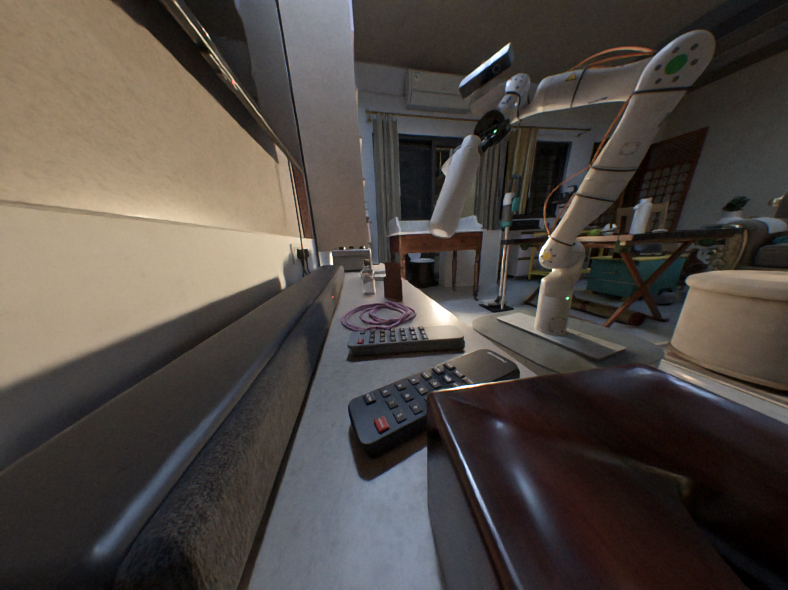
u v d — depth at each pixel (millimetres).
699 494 60
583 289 2414
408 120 2744
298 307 262
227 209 400
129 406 109
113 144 224
